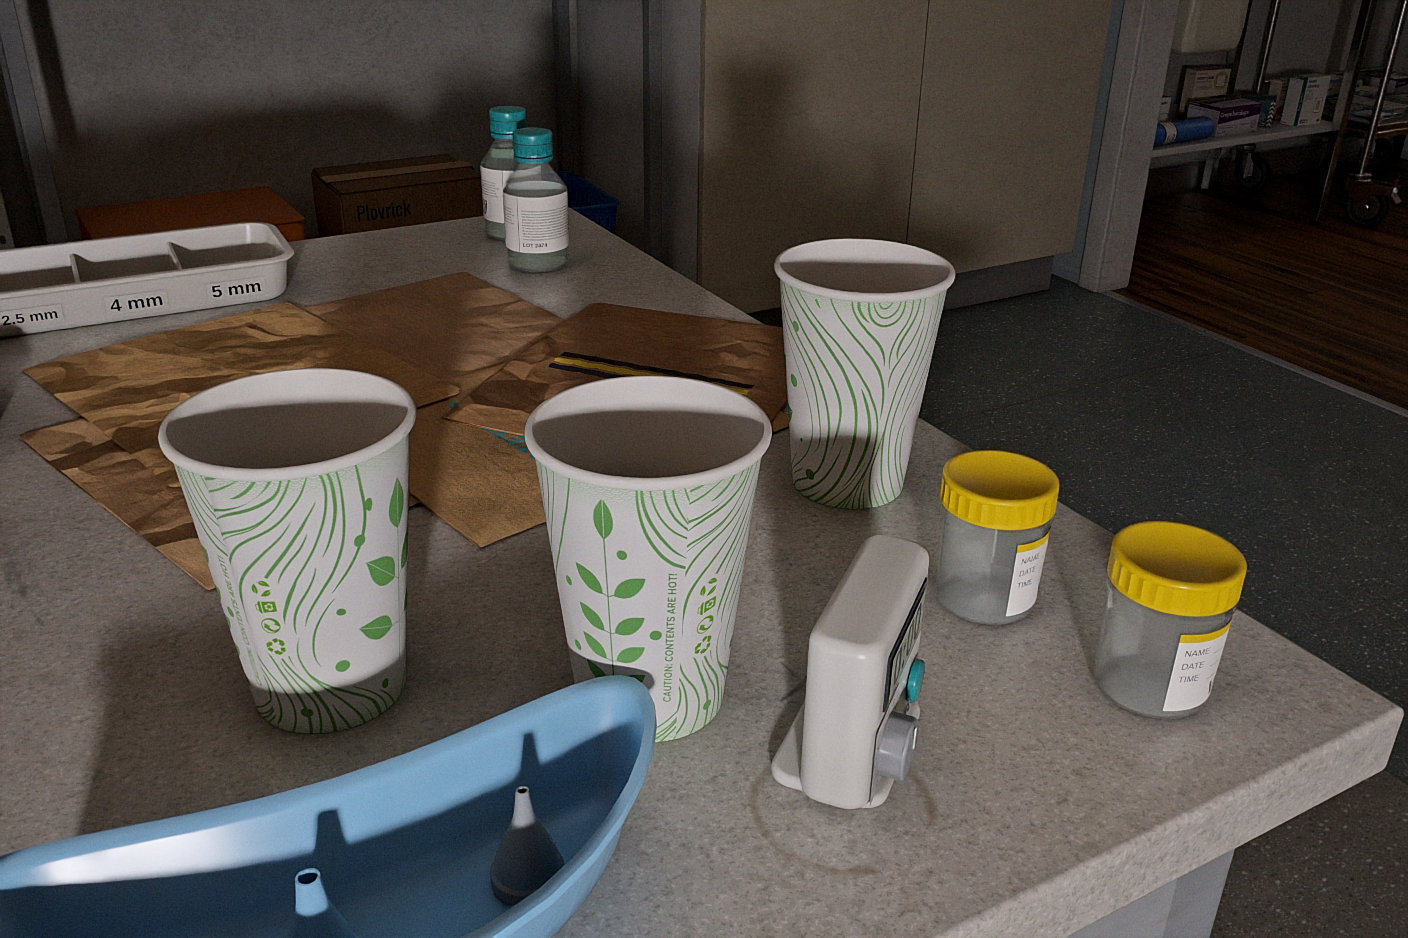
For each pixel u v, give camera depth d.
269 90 2.614
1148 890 0.407
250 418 0.433
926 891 0.371
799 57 2.533
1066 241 3.146
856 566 0.409
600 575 0.392
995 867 0.380
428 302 0.809
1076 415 2.577
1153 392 2.689
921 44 2.672
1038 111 2.919
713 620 0.410
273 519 0.379
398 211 2.447
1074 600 0.513
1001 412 2.583
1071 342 2.942
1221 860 0.496
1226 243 3.670
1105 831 0.395
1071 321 3.067
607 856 0.368
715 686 0.431
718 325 0.780
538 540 0.548
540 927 0.339
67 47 2.399
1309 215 3.865
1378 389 2.724
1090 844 0.390
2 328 0.739
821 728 0.385
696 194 2.571
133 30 2.443
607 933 0.355
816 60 2.556
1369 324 3.085
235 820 0.344
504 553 0.538
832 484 0.572
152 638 0.478
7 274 0.801
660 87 2.512
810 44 2.533
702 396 0.433
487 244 0.926
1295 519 2.202
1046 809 0.403
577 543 0.391
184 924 0.344
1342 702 0.456
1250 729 0.441
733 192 2.586
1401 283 3.371
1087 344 2.932
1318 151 4.458
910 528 0.563
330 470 0.374
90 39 2.413
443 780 0.370
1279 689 0.462
